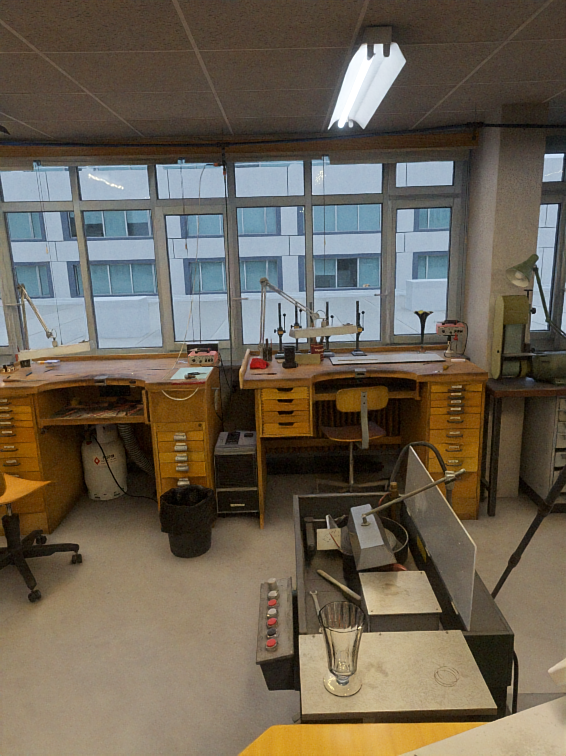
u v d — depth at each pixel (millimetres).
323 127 3730
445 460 3466
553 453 3486
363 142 3761
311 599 1574
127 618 2709
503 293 3534
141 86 2712
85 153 3749
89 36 2081
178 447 3399
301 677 1129
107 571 3109
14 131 3661
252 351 4051
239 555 3226
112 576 3060
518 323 3330
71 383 3436
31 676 2367
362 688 1098
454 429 3419
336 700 1071
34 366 3864
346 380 3826
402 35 2155
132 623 2672
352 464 3757
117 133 3771
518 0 1888
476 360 3807
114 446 3957
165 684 2296
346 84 2496
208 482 3468
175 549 3215
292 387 3317
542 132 3314
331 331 3649
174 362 3872
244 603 2792
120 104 3041
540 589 2849
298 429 3402
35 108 3089
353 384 3808
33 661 2452
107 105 3055
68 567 3162
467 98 3114
